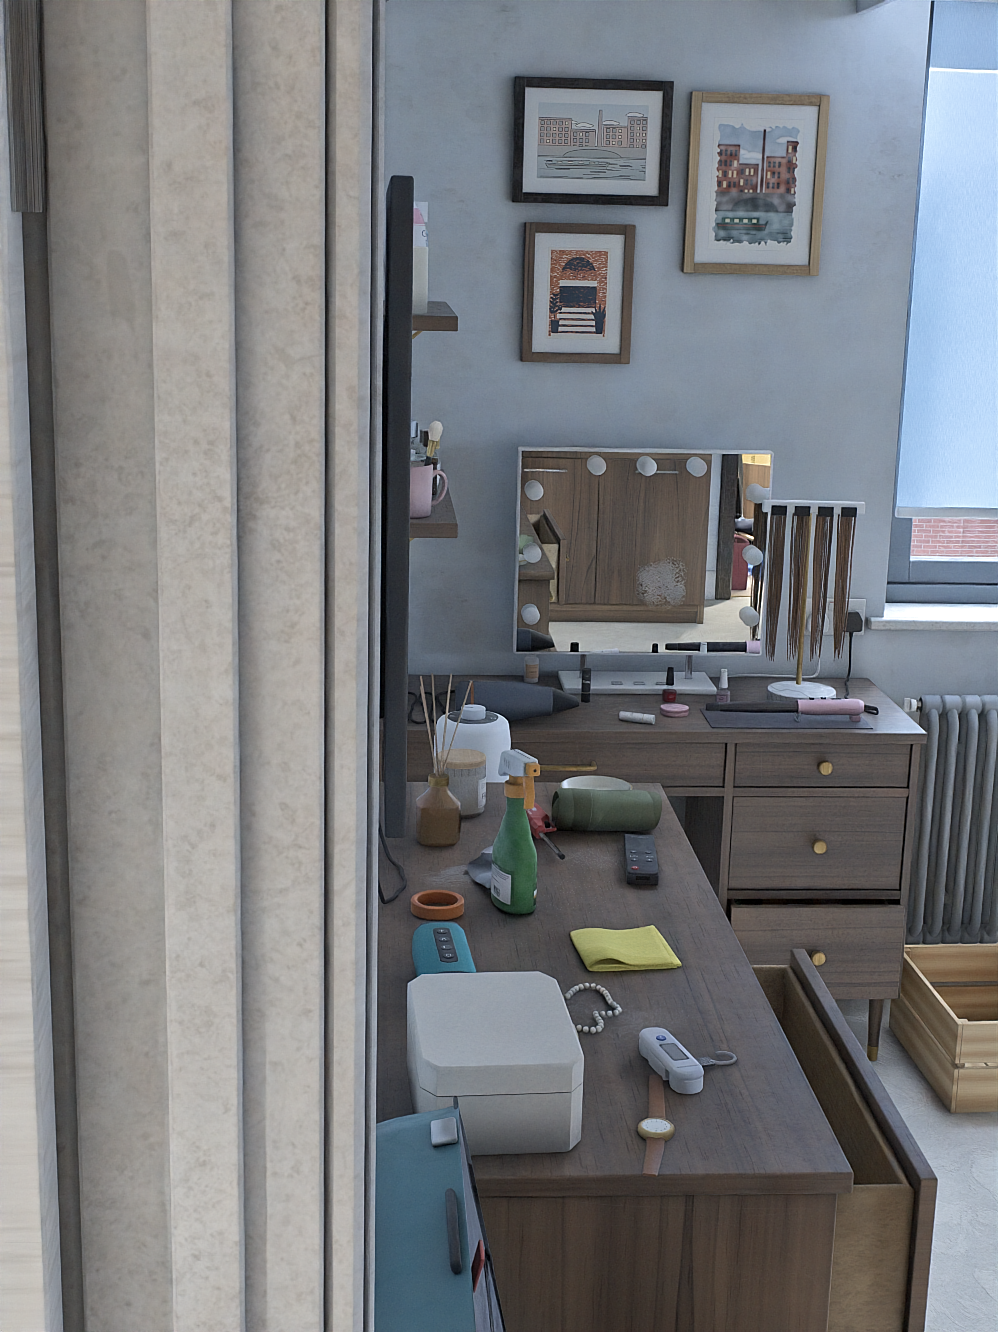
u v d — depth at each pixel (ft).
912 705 13.689
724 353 13.338
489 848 8.989
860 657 13.959
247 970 2.883
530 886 8.250
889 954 12.682
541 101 12.780
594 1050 6.942
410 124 12.814
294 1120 2.950
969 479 13.829
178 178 2.552
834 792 12.527
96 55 2.544
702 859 13.286
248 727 2.788
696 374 13.362
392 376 5.710
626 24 12.747
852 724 12.562
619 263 13.081
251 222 2.611
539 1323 6.193
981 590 14.439
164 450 2.641
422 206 12.254
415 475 10.824
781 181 13.017
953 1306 10.167
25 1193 2.770
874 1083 6.918
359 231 2.640
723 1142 6.269
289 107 2.577
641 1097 6.577
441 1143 5.117
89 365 2.644
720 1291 6.208
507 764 8.231
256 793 2.814
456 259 13.055
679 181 13.025
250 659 2.763
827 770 12.398
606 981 7.576
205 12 2.502
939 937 14.117
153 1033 2.898
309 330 2.652
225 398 2.629
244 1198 2.977
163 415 2.629
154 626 2.742
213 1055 2.871
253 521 2.713
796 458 13.558
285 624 2.754
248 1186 2.972
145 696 2.766
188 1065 2.872
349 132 2.606
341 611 2.771
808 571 13.150
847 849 12.651
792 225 13.096
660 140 12.896
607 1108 6.489
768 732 12.356
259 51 2.556
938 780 13.978
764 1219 6.153
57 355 2.638
